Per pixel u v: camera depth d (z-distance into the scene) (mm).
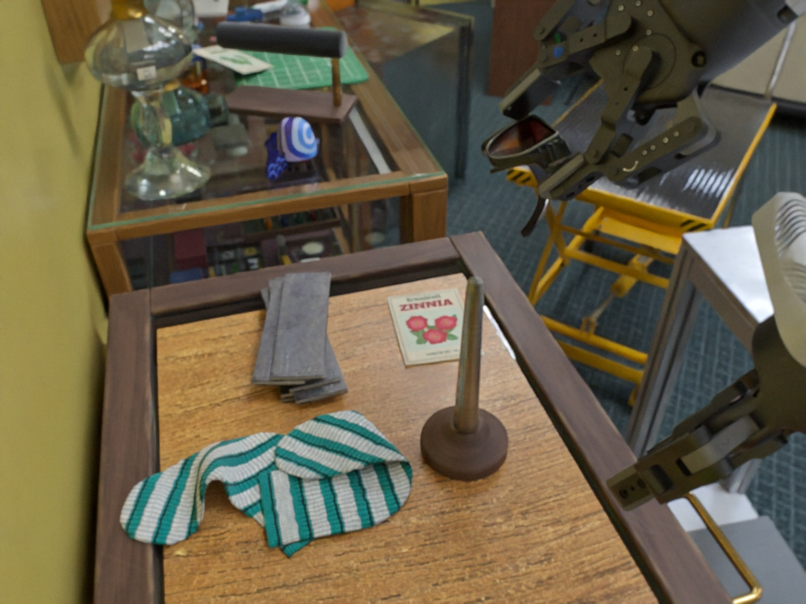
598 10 435
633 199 1473
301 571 543
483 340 749
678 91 373
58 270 720
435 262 856
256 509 583
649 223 2326
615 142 419
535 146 423
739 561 545
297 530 563
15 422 516
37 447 554
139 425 653
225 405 681
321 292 763
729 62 365
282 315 734
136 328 761
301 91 1110
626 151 413
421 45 2276
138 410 668
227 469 593
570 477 609
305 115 1043
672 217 1442
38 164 716
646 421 1259
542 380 692
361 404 680
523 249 2446
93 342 817
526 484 604
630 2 396
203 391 696
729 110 1820
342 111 1051
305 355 686
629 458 615
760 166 2899
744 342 931
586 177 418
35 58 781
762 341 335
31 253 636
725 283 956
